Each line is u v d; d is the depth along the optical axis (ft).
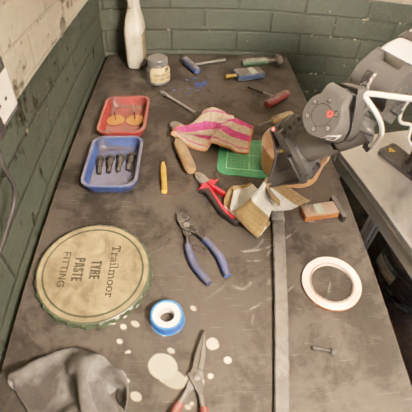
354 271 2.038
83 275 1.954
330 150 1.719
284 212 2.370
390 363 1.676
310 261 2.109
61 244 2.093
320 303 1.899
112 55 3.946
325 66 4.179
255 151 2.779
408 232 2.256
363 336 1.782
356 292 1.943
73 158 2.705
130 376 1.640
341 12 3.684
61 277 1.940
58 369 1.598
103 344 1.744
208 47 4.024
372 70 1.510
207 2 3.640
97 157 2.606
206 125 2.818
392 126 4.807
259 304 1.917
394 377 1.626
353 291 1.948
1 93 1.496
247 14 3.736
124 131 2.778
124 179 2.541
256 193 2.129
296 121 1.854
